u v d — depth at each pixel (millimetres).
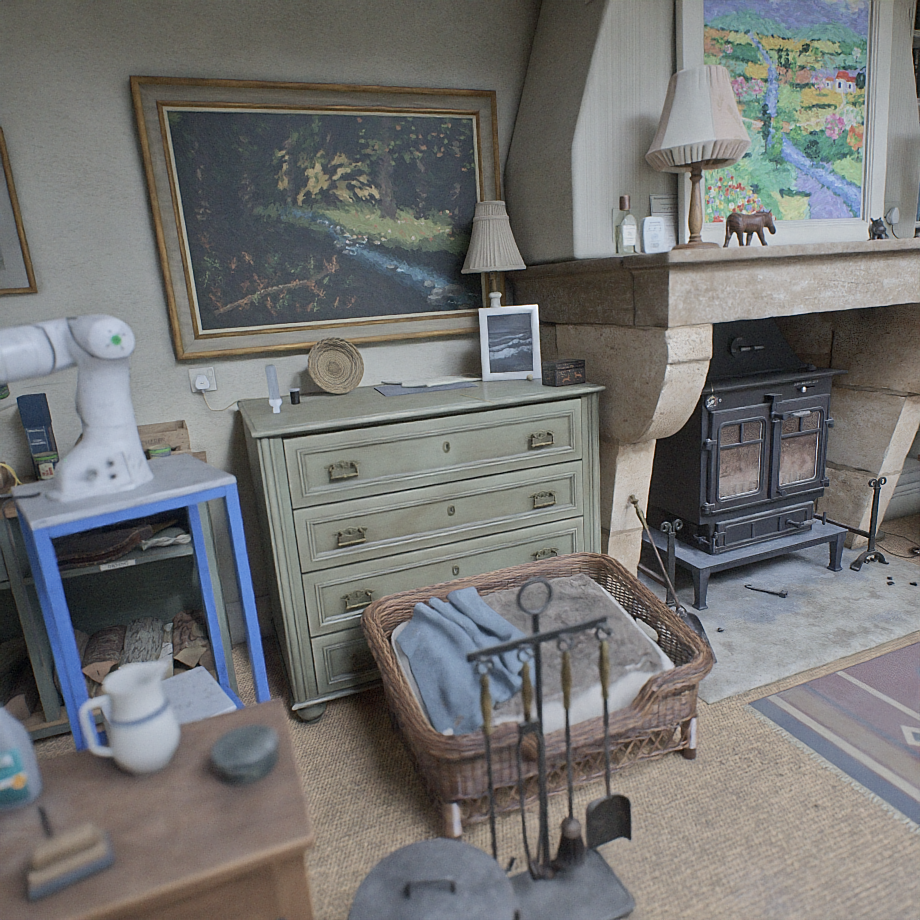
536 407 2183
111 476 1507
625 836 1528
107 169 2193
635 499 2385
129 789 1004
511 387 2320
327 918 1461
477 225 2481
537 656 1364
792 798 1704
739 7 2276
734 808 1685
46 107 2098
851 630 2429
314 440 1933
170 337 2369
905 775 1747
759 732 1956
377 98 2423
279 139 2347
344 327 2558
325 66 2369
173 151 2235
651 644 1881
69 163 2151
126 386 1519
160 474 1625
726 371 2748
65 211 2174
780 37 2357
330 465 1967
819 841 1570
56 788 1016
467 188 2633
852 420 3026
